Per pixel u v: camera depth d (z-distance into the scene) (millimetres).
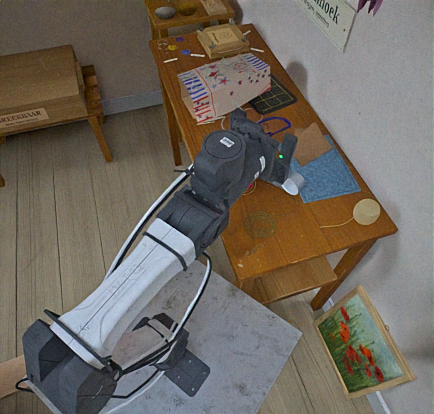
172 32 2100
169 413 696
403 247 989
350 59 996
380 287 1157
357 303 1290
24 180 2082
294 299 1680
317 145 1132
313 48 1167
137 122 2374
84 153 2209
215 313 810
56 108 1729
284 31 1330
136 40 2070
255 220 990
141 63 2199
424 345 1014
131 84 2297
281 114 1246
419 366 1064
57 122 1804
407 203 926
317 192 1044
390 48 841
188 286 846
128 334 541
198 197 486
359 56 956
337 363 1479
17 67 1826
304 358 1530
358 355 1334
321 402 1434
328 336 1512
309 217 999
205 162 421
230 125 553
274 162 554
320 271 1313
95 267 1767
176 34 2119
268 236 963
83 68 2054
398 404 1244
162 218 448
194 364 738
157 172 2124
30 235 1869
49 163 2159
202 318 803
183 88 1266
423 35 742
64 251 1817
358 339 1318
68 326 371
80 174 2111
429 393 1052
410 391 1148
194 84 1196
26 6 1750
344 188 1054
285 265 916
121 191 2041
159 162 2170
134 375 734
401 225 973
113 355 464
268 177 560
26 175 2104
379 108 933
